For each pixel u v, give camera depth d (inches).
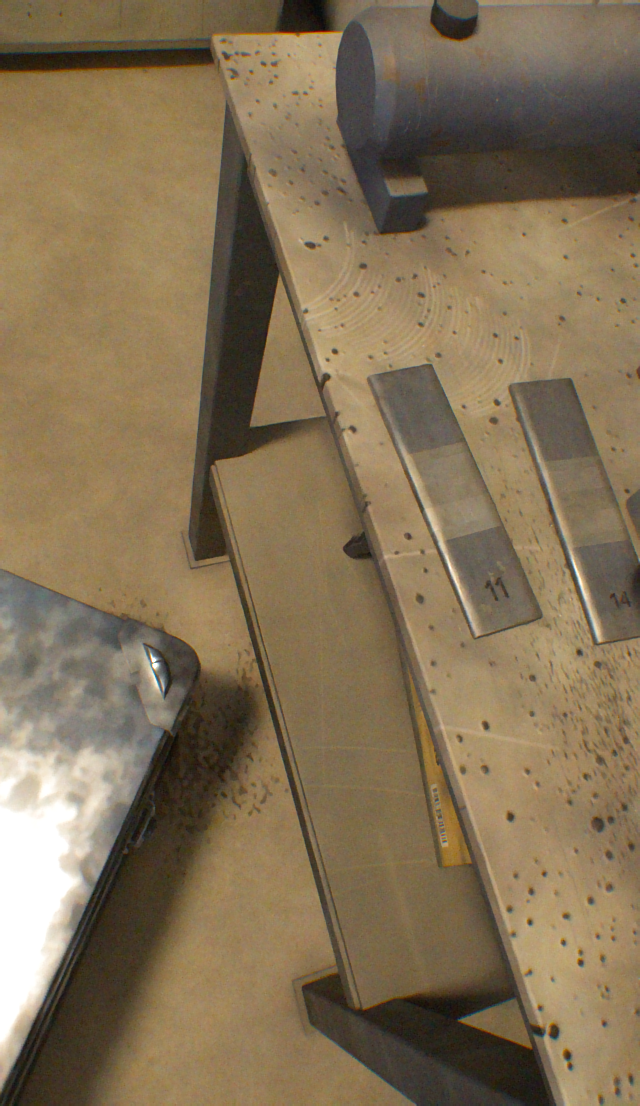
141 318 53.80
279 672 34.05
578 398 18.40
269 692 34.25
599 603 16.48
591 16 17.85
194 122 61.25
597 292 20.05
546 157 21.56
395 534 16.47
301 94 20.73
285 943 41.28
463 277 19.42
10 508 47.20
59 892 27.96
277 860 42.70
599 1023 13.70
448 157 20.86
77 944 28.10
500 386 18.39
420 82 16.69
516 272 19.80
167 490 49.48
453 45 16.75
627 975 14.08
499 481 17.42
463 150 18.48
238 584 36.37
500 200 20.63
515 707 15.55
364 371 17.85
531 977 13.77
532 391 18.21
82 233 55.49
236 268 25.95
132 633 31.70
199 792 43.25
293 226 19.03
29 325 52.01
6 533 46.60
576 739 15.54
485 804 14.74
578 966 13.98
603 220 21.06
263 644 34.55
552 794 15.04
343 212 19.48
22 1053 26.08
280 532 36.48
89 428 50.07
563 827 14.85
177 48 62.02
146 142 59.62
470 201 20.42
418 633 15.75
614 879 14.66
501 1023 41.76
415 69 16.57
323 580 35.99
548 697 15.76
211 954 40.47
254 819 43.26
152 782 30.63
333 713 33.83
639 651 16.51
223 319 28.14
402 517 16.65
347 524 37.26
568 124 18.43
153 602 46.69
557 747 15.41
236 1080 38.66
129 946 39.93
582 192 21.31
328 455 38.45
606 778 15.36
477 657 15.79
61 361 51.46
